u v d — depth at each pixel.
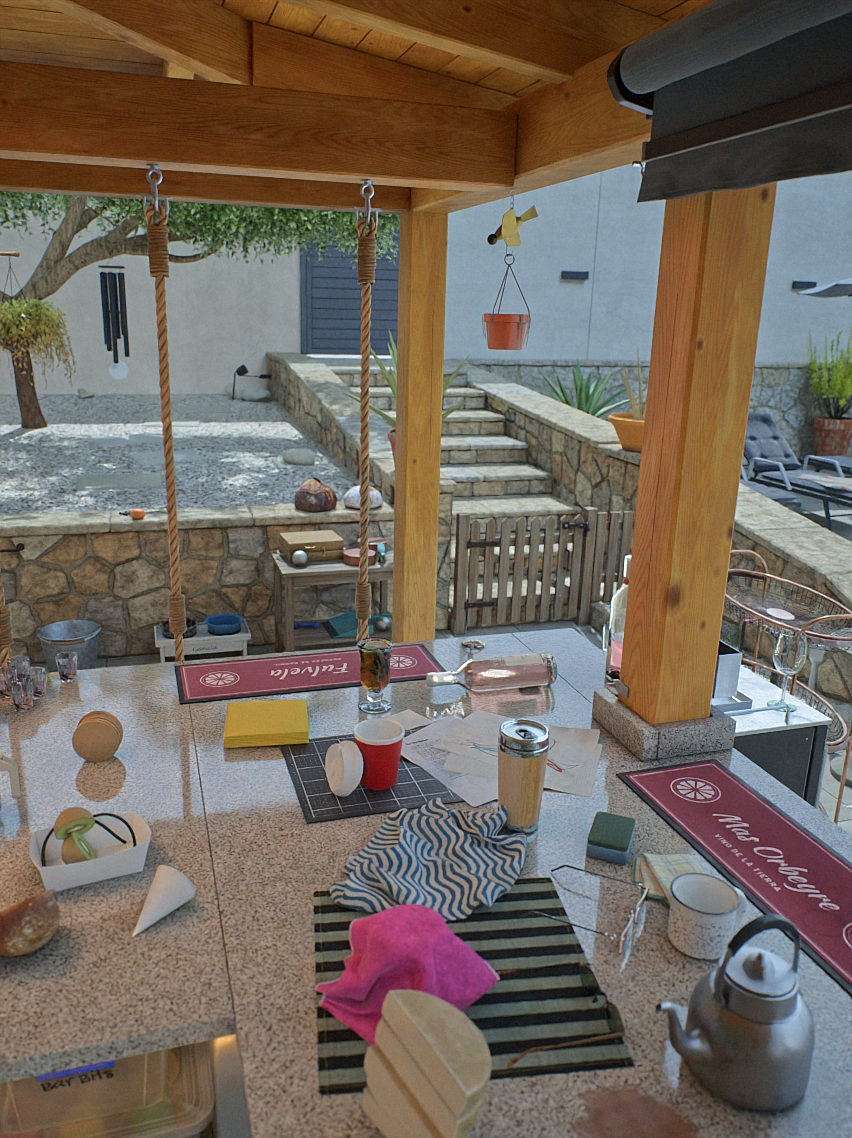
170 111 1.964
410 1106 0.875
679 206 1.577
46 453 6.171
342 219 6.306
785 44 1.250
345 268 9.306
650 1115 0.974
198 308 9.017
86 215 6.911
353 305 9.427
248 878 1.357
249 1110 0.968
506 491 6.598
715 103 1.404
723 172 1.381
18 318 4.896
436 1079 0.866
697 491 1.653
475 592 5.022
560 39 1.891
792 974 1.002
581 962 1.200
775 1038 0.965
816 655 3.911
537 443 6.933
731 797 1.617
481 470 6.701
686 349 1.582
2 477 5.465
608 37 1.919
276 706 1.880
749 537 4.543
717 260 1.535
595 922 1.282
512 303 9.980
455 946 1.101
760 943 1.248
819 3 1.111
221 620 4.637
